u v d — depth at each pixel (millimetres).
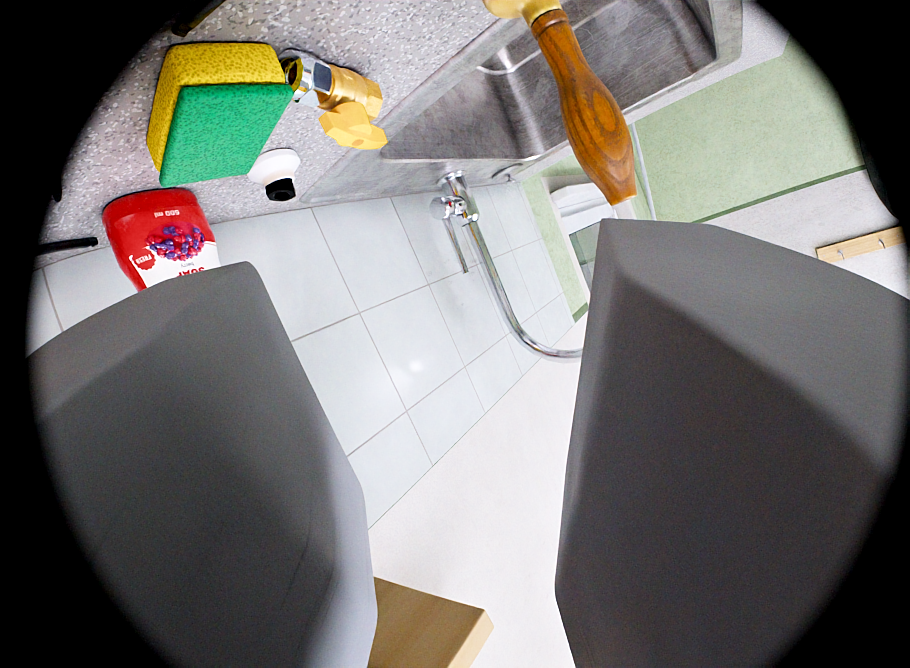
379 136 262
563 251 1090
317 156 358
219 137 197
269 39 186
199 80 159
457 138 571
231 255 401
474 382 665
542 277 942
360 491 85
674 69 580
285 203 438
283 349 56
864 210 1591
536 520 729
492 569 612
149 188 266
